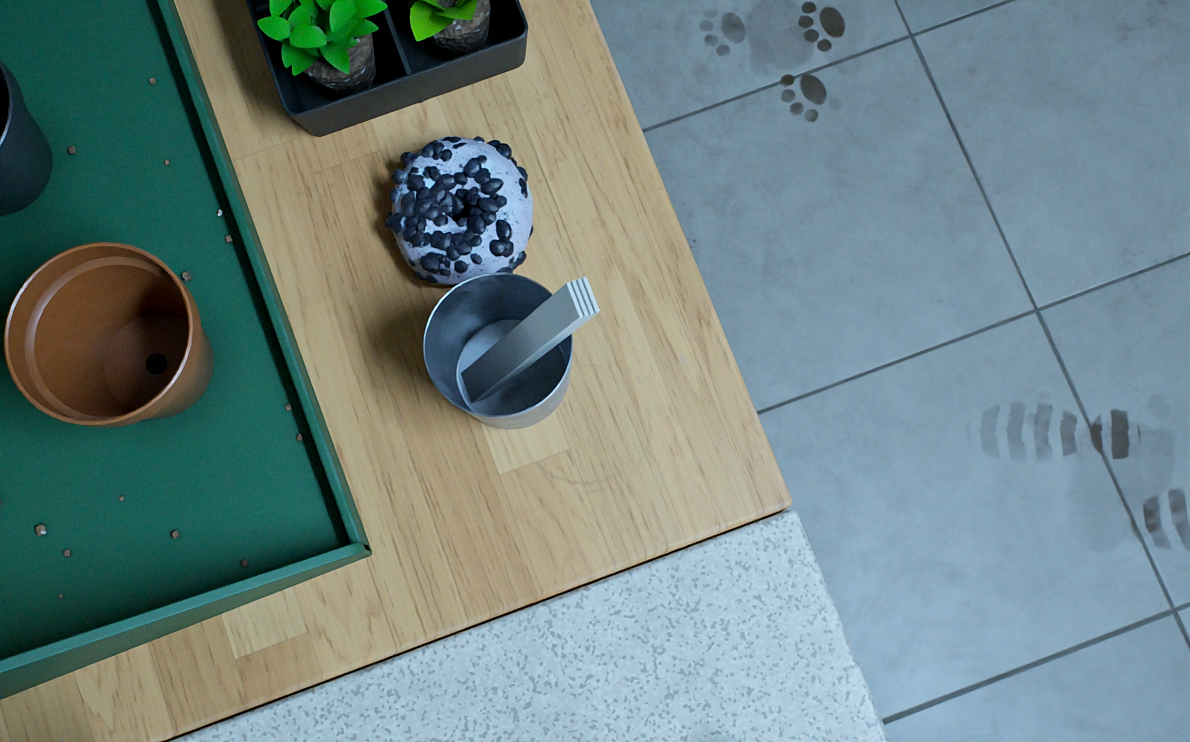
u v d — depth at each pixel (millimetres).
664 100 1679
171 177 704
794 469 1585
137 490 672
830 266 1633
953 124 1667
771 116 1673
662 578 664
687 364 685
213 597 608
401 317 692
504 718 652
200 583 662
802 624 658
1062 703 1527
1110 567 1556
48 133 710
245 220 682
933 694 1532
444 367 655
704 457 675
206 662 660
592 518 670
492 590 664
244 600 645
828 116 1671
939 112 1669
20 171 663
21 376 608
